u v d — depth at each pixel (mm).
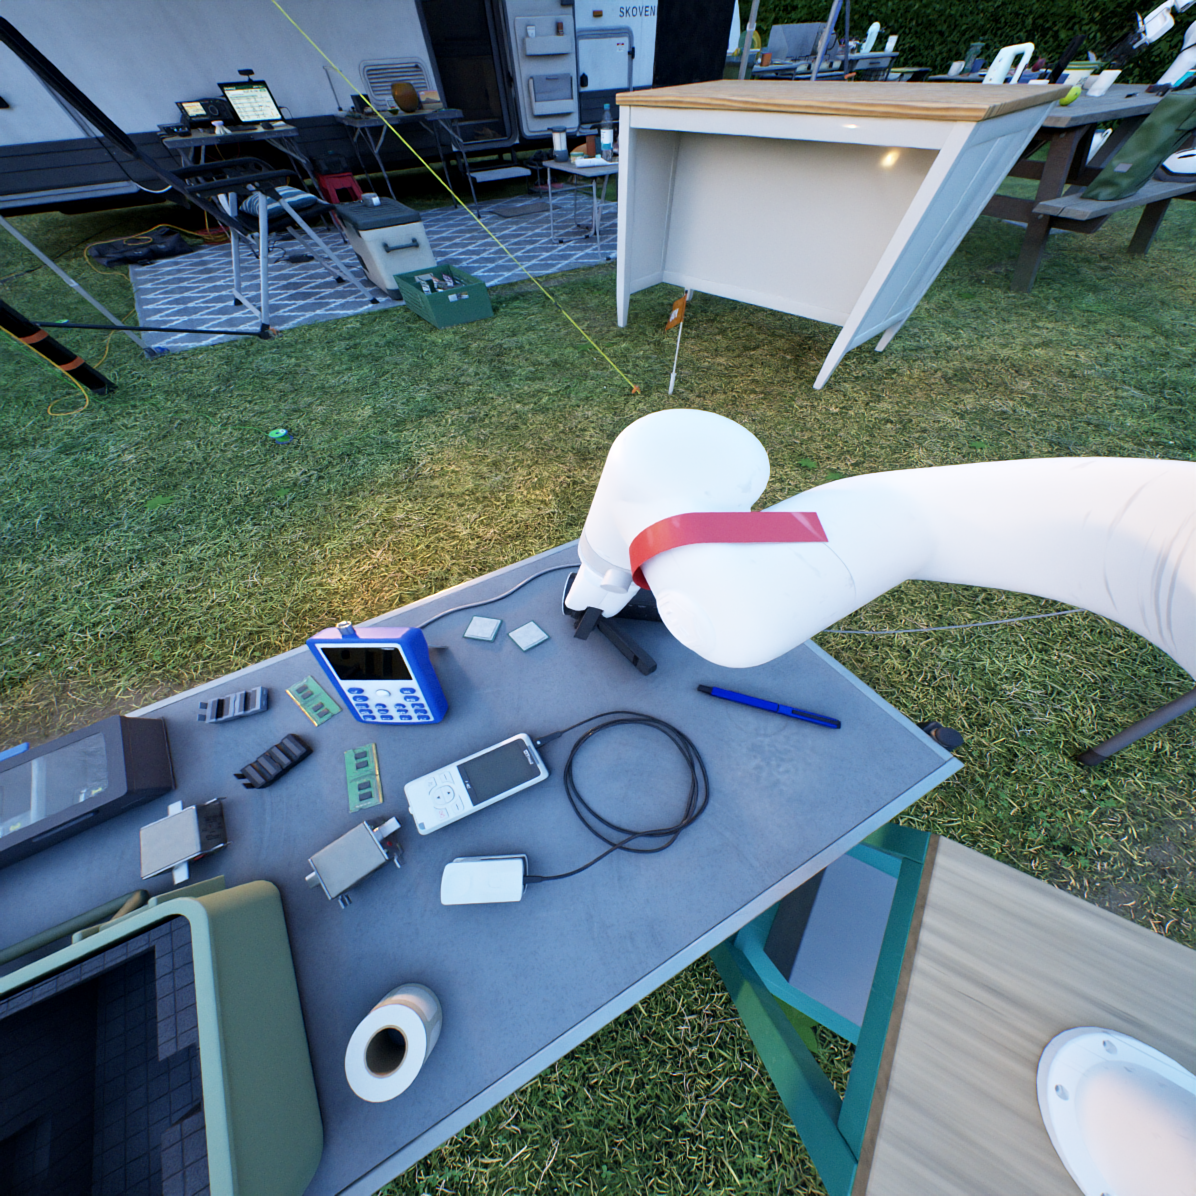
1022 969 329
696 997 686
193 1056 277
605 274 2694
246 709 425
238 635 1134
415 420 1741
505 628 485
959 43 4660
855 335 1564
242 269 2967
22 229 3794
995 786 859
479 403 1806
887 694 981
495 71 3314
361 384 1916
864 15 5075
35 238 3627
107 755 369
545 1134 606
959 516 164
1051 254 2659
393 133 3305
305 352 2145
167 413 1834
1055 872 771
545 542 1305
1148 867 771
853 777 379
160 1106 264
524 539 1310
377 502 1441
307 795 384
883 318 1641
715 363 1950
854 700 421
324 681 451
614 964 308
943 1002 319
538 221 3475
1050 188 2016
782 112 1223
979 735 920
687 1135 602
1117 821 816
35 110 2557
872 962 537
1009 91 1138
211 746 413
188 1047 280
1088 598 142
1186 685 972
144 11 2458
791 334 2108
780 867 340
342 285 2710
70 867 355
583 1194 572
